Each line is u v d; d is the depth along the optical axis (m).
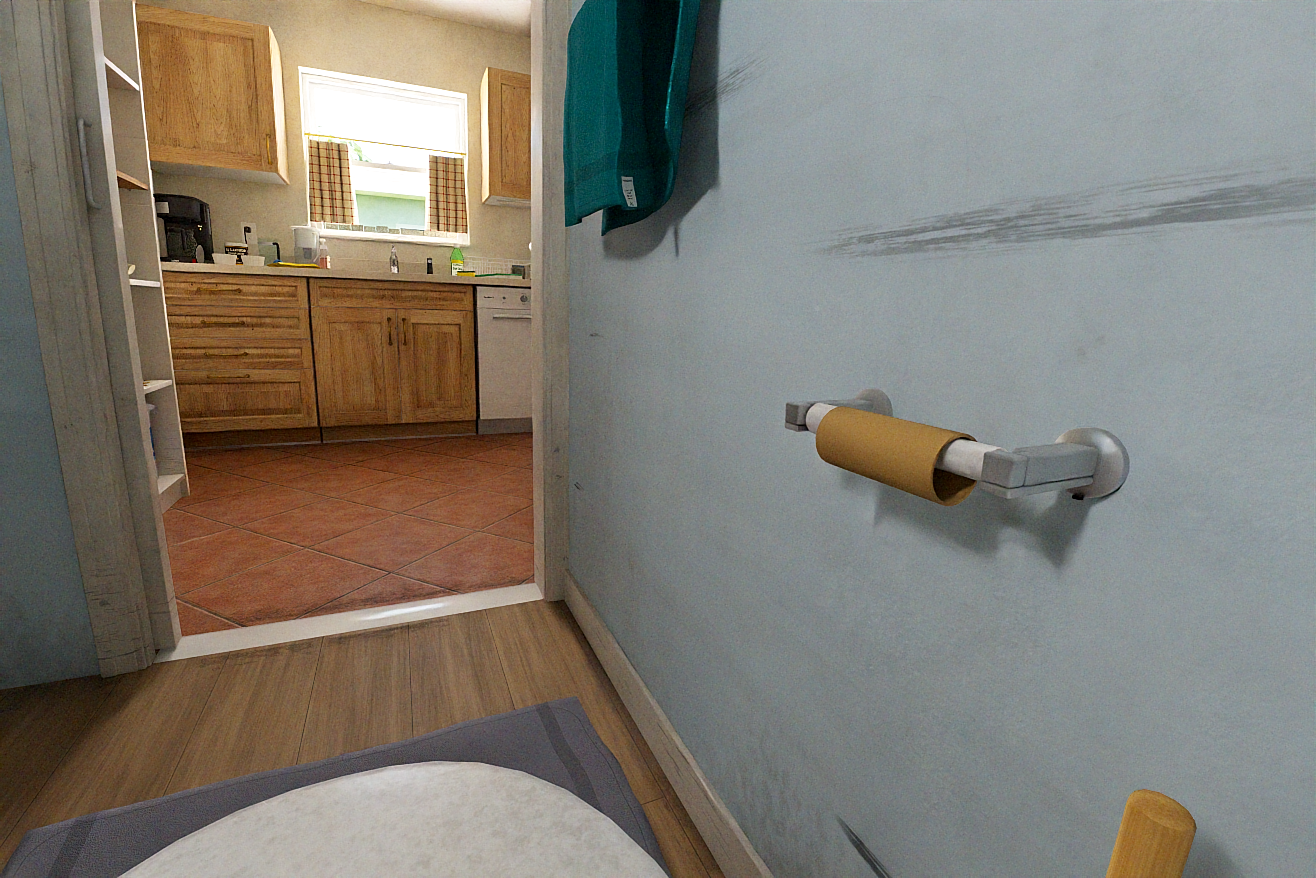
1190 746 0.289
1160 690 0.301
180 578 1.489
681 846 0.789
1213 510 0.277
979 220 0.386
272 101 2.791
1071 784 0.346
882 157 0.460
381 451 2.898
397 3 3.138
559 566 1.446
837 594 0.537
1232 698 0.273
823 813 0.571
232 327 2.714
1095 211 0.320
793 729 0.611
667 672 0.914
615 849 0.321
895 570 0.471
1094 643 0.332
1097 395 0.325
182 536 1.756
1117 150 0.307
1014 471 0.285
